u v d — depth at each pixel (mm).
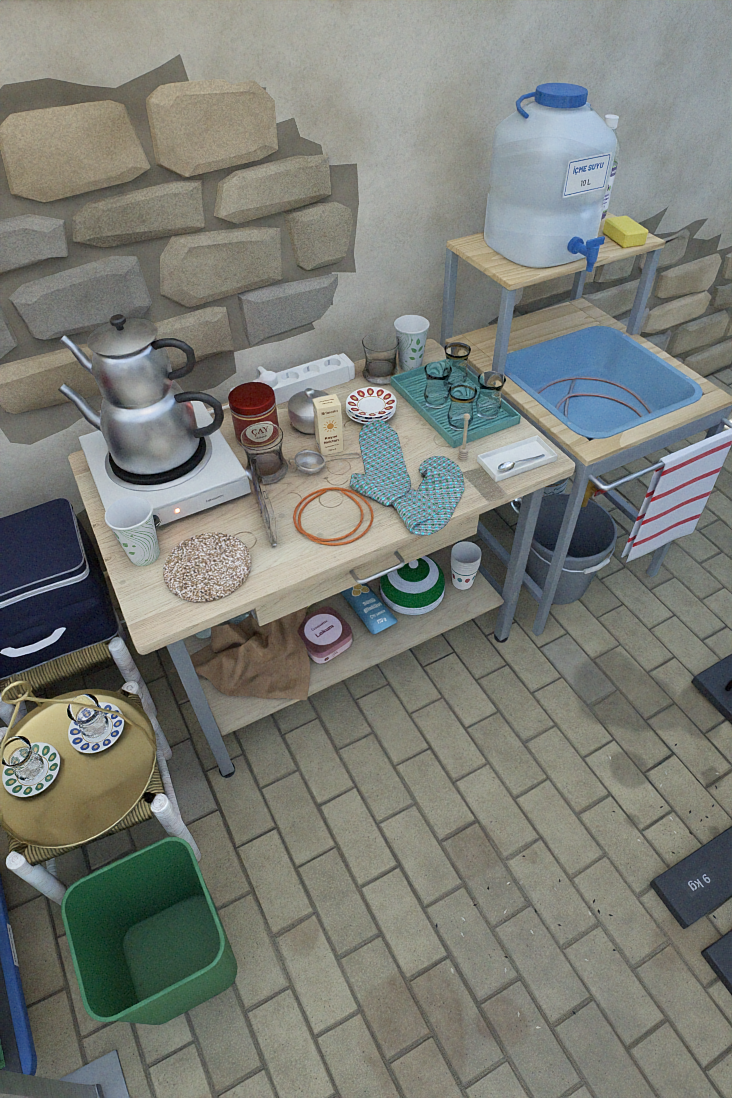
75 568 1277
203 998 1226
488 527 2089
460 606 1670
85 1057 1200
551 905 1364
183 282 1367
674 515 1600
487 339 1667
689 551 2005
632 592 1906
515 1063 1182
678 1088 1144
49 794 1218
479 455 1348
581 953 1303
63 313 1285
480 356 1616
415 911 1365
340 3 1156
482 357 1613
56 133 1084
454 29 1274
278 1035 1221
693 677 1716
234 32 1111
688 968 1279
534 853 1436
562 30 1377
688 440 2354
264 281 1455
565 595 1844
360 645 1600
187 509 1247
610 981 1267
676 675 1722
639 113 1621
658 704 1667
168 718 1673
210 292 1408
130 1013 1042
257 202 1320
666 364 1576
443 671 1749
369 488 1283
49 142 1088
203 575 1159
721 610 1856
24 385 1342
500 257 1447
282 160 1307
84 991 1038
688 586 1915
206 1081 1172
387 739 1626
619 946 1309
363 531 1237
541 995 1255
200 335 1455
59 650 1407
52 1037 1218
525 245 1376
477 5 1263
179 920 1356
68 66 1028
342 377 1540
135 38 1047
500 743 1611
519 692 1702
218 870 1427
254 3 1095
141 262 1314
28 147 1078
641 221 1869
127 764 1256
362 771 1572
